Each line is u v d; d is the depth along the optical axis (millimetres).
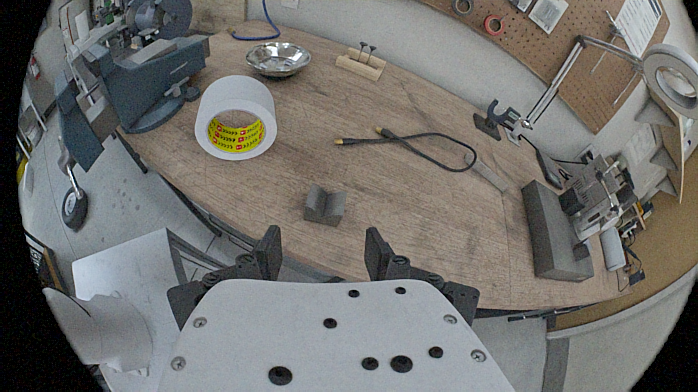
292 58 442
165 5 308
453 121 518
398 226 280
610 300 508
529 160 562
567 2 276
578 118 514
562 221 340
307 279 915
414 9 494
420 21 515
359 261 233
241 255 90
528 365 709
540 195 366
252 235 228
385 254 110
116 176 709
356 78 496
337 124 370
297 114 355
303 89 405
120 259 177
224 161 253
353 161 328
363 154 344
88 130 99
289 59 439
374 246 121
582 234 314
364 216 274
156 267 221
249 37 475
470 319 64
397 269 97
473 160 394
